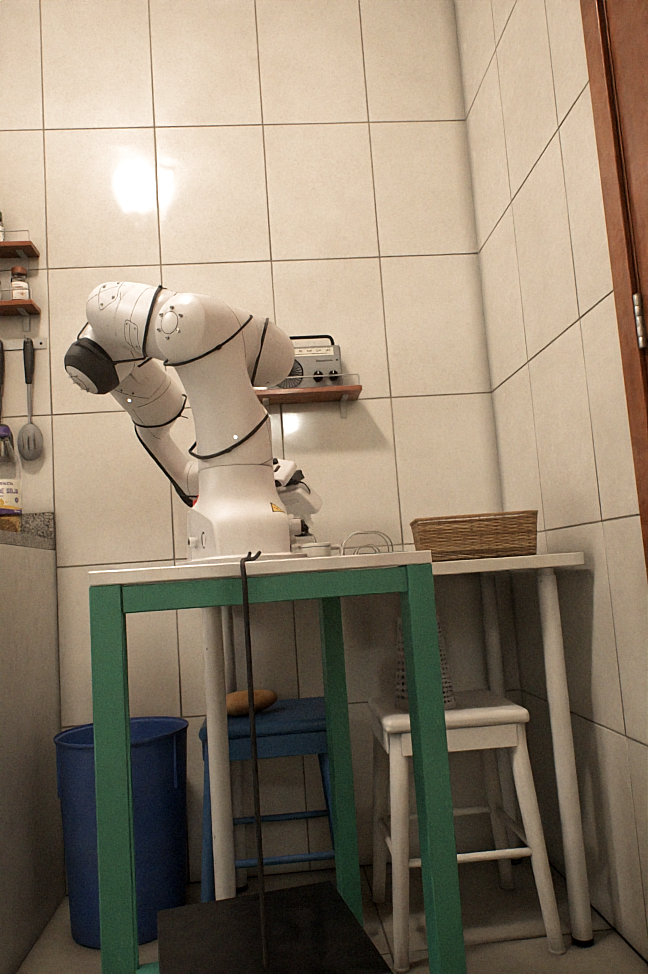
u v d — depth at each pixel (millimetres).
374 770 1709
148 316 1145
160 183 2092
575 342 1521
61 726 1905
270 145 2128
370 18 2196
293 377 1940
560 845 1772
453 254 2130
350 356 2072
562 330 1580
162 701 1929
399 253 2117
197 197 2095
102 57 2124
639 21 1206
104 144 2094
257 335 1102
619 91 1284
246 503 1006
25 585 1695
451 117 2178
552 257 1609
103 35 2132
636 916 1404
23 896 1563
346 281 2097
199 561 961
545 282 1656
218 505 1009
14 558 1633
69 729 1781
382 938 1531
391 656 1984
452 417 2072
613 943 1448
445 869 875
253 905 1141
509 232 1867
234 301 2067
